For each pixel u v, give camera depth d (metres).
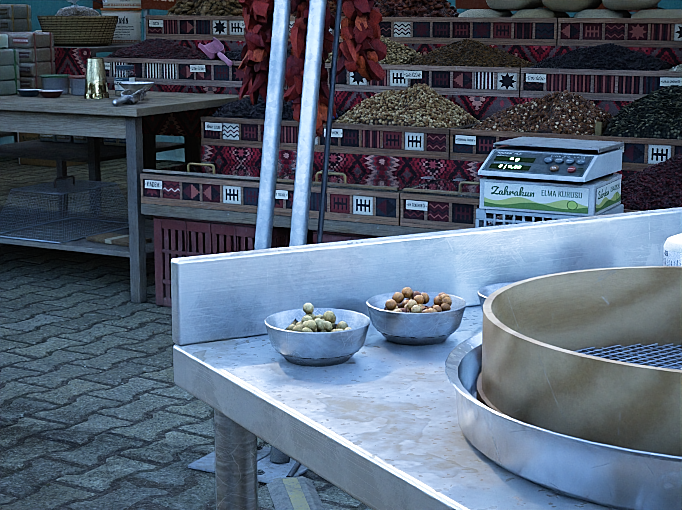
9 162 9.437
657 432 0.709
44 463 3.282
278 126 3.279
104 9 6.401
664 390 0.703
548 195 3.818
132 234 4.988
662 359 0.988
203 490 3.103
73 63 5.957
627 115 4.495
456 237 1.176
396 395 0.928
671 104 4.413
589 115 4.583
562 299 0.954
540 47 5.328
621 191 4.139
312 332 0.980
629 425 0.717
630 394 0.713
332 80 3.249
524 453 0.750
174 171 4.822
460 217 4.307
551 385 0.749
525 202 3.853
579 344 0.969
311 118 3.227
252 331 1.089
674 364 0.931
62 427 3.573
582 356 0.729
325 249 1.111
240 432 1.046
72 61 5.957
